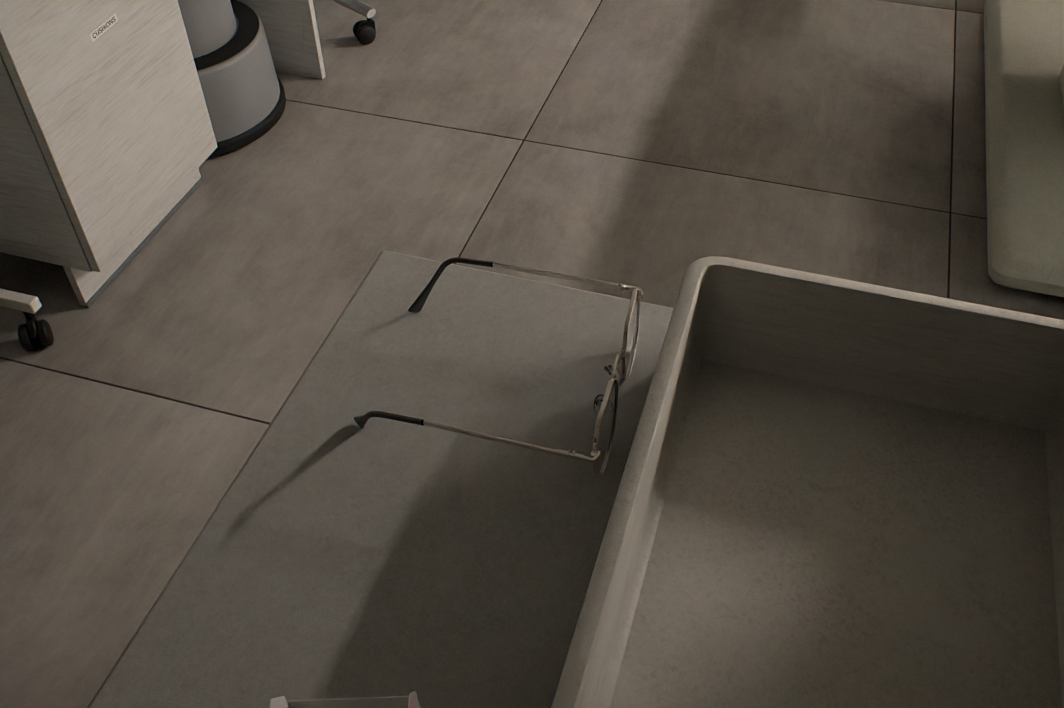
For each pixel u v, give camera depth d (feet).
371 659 1.490
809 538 1.620
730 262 1.771
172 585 1.580
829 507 1.663
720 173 7.153
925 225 6.718
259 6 7.768
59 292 6.289
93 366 5.833
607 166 7.214
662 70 8.153
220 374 5.783
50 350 5.928
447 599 1.560
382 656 1.493
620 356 1.930
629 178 7.110
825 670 1.460
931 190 6.992
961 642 1.490
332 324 6.072
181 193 6.890
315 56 7.938
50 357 5.887
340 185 7.068
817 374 1.866
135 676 1.473
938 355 1.760
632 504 1.405
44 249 5.903
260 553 1.621
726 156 7.294
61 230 5.730
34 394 5.681
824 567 1.582
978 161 7.234
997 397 1.786
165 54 6.062
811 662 1.469
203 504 5.138
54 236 5.788
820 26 8.659
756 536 1.623
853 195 6.957
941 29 8.611
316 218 6.804
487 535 1.643
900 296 1.706
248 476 1.731
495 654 1.494
